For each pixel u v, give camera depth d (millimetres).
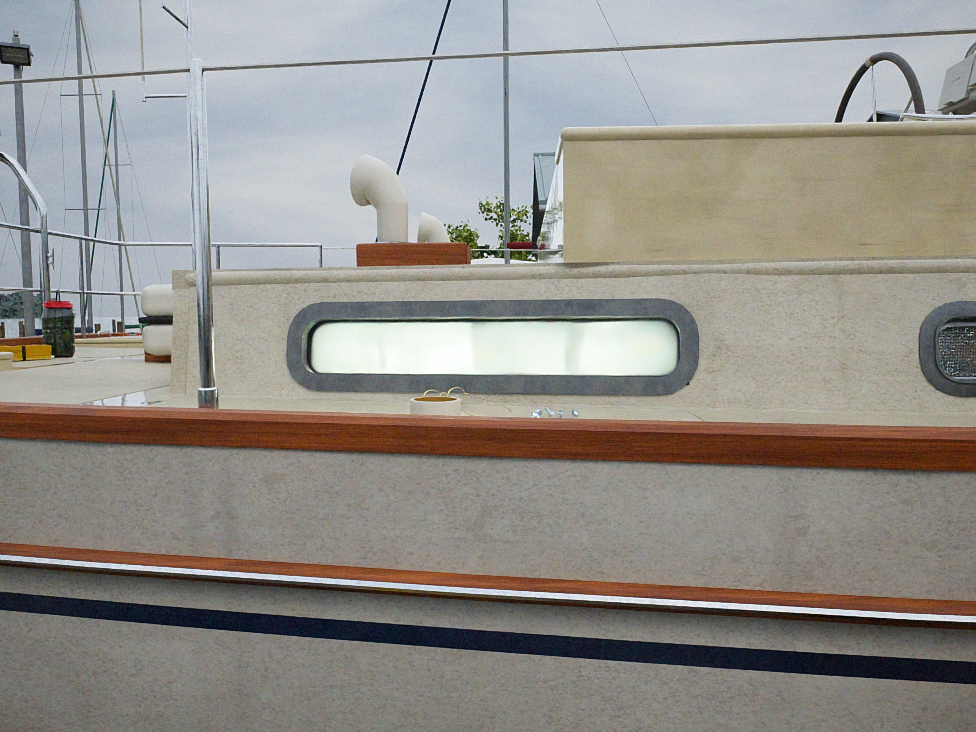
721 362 1740
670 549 1140
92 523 1303
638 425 1139
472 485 1182
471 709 1208
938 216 1767
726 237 1787
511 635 1188
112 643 1312
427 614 1208
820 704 1124
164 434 1261
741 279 1750
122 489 1287
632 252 1798
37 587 1332
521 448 1160
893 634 1102
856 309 1707
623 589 1134
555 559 1169
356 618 1229
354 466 1212
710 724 1151
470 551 1189
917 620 1063
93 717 1333
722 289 1755
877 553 1097
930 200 1765
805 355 1714
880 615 1071
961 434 1072
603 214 1794
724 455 1115
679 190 1784
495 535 1181
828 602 1088
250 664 1268
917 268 1691
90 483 1298
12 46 9590
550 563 1170
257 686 1269
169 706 1301
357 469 1211
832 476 1098
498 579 1168
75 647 1327
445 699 1214
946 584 1088
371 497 1210
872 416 1580
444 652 1208
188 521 1269
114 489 1290
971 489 1074
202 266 1334
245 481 1246
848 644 1112
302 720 1259
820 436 1093
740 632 1133
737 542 1125
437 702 1217
